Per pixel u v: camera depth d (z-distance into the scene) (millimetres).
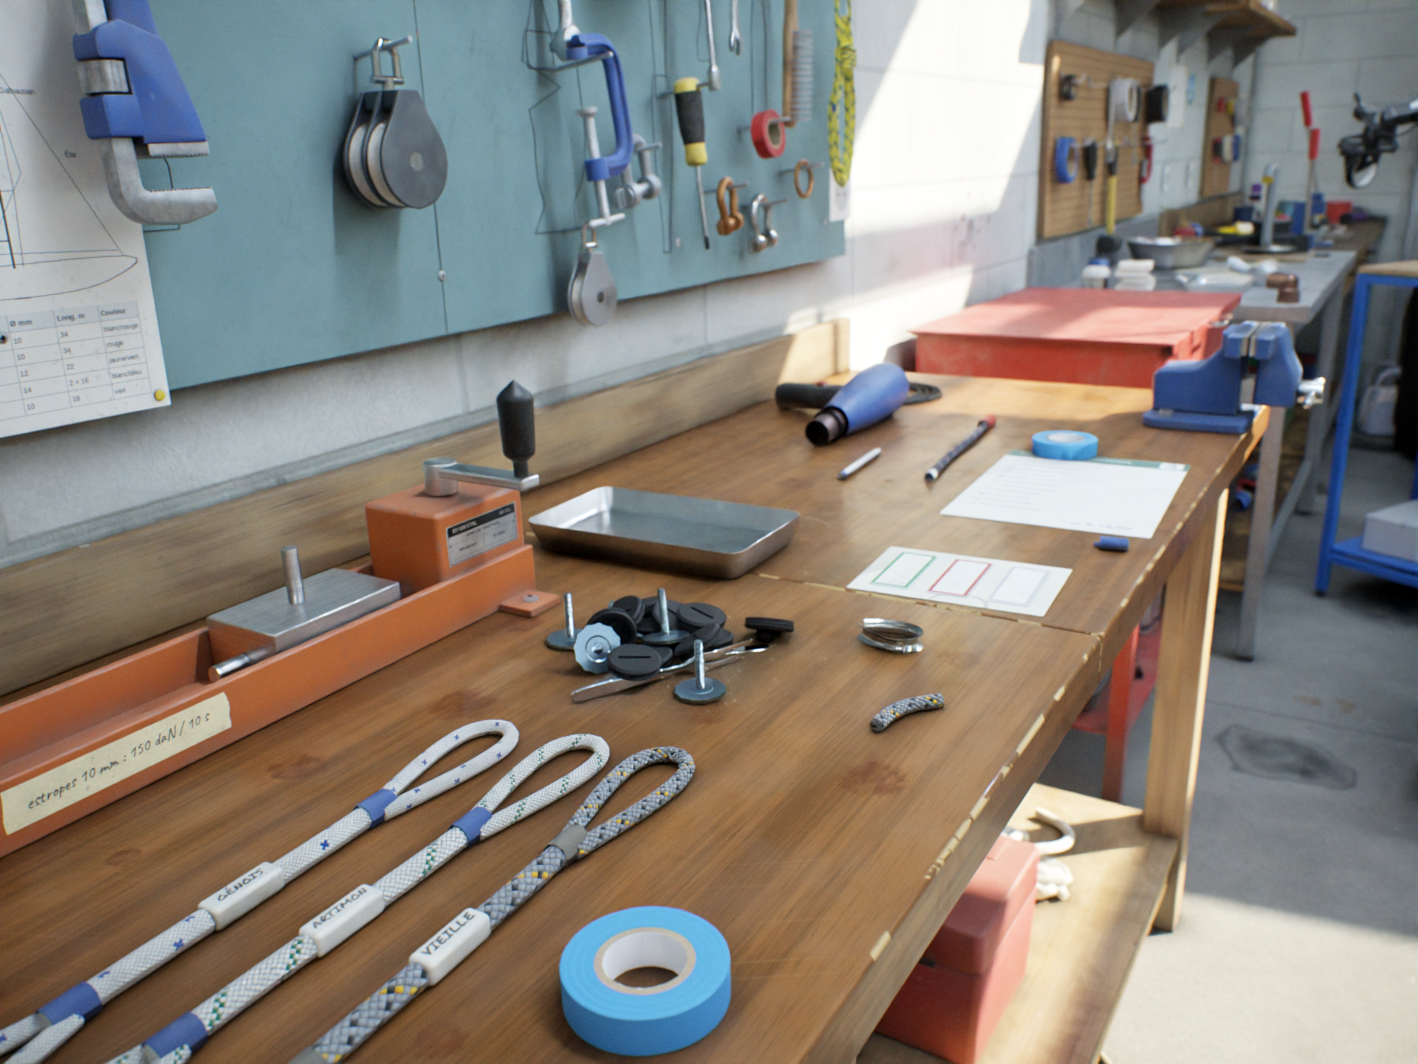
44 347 832
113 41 784
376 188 1020
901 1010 1453
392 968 551
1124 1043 1700
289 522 1054
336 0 1006
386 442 1170
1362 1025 1719
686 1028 493
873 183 2073
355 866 632
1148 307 2417
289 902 603
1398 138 5318
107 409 879
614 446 1469
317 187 1016
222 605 1005
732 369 1694
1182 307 2400
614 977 538
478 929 559
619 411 1468
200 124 844
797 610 967
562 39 1196
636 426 1504
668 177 1469
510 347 1309
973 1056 1419
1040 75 2800
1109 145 3075
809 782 701
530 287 1273
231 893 587
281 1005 529
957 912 1401
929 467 1389
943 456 1402
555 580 1055
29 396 828
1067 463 1383
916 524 1179
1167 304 2452
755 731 766
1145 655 2593
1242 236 3873
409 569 950
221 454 1009
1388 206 5411
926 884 603
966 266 2541
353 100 1036
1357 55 5312
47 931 586
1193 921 1961
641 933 540
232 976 549
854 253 2045
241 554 1014
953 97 2342
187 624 979
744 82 1593
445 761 741
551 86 1258
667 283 1499
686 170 1501
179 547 962
